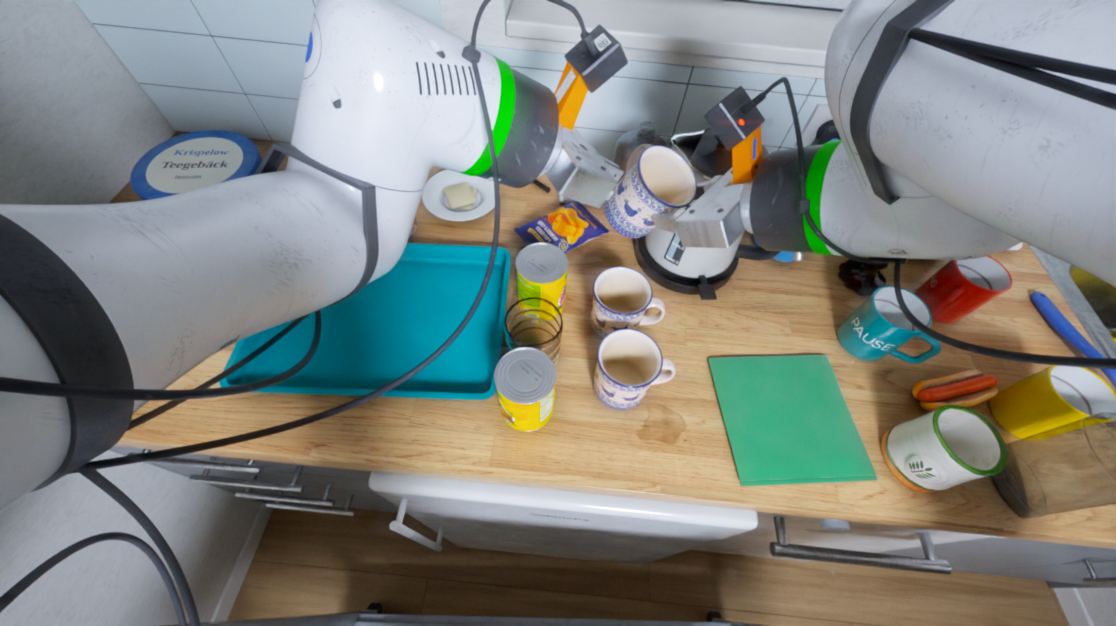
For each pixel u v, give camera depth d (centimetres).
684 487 57.4
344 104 30.7
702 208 47.4
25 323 14.5
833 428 62.1
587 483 57.0
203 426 58.5
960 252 33.1
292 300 27.9
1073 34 17.5
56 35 69.1
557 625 105.5
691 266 70.4
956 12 21.2
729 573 131.4
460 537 104.3
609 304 71.4
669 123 79.3
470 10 67.2
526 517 69.4
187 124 88.6
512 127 37.2
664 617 124.7
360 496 103.8
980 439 55.1
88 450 17.1
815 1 73.3
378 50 29.7
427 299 70.9
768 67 70.3
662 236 70.1
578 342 68.3
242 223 24.9
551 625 105.5
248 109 84.5
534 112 38.2
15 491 15.0
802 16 72.3
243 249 24.2
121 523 87.6
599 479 57.4
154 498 94.4
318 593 123.6
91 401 16.1
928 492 58.7
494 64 35.9
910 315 30.0
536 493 61.1
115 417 17.3
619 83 74.0
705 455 59.8
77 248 17.1
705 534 68.0
